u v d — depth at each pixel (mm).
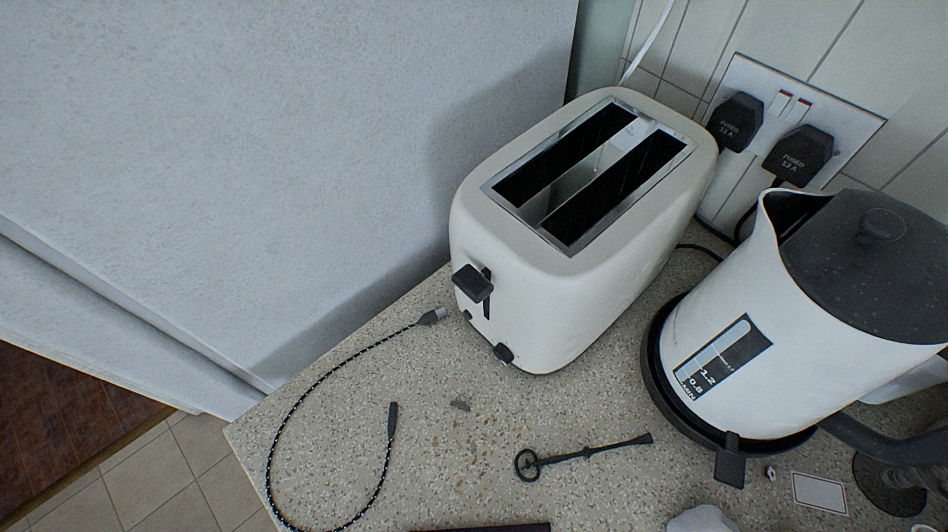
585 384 468
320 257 460
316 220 423
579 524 397
